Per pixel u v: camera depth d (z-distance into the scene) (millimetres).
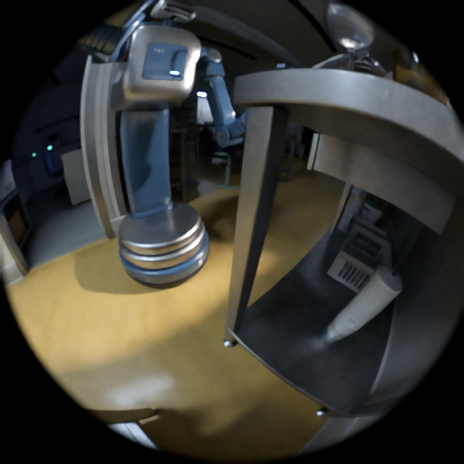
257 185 207
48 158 1180
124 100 416
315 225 1578
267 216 249
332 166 382
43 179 1772
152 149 744
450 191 127
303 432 192
